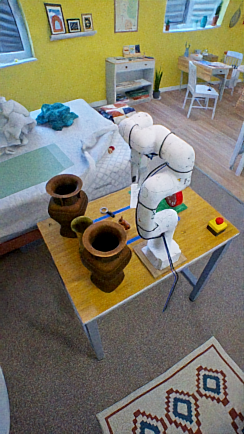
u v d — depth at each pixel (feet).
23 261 6.929
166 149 2.373
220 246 4.094
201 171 9.832
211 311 6.009
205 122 12.780
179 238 3.946
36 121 8.355
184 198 4.584
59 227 4.075
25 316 5.867
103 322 5.819
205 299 6.226
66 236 3.918
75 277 3.458
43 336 5.560
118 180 7.018
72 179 3.483
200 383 4.840
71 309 6.021
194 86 11.711
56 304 6.101
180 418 4.400
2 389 4.465
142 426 4.314
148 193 2.410
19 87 10.889
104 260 2.770
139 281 3.426
